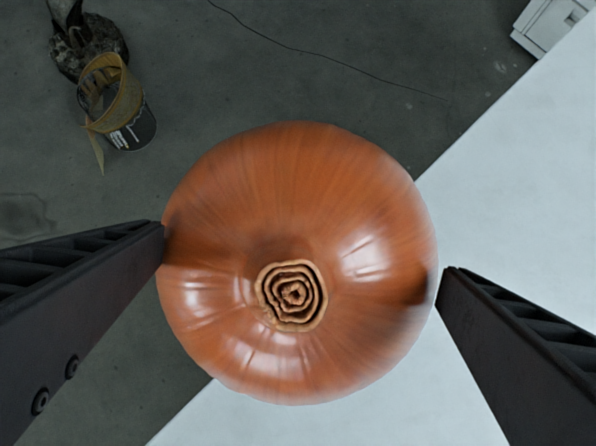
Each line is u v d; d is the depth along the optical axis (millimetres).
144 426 1104
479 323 79
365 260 90
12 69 1383
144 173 1301
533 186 401
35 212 1252
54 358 59
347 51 1456
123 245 80
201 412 334
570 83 435
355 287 89
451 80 1440
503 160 407
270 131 104
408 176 108
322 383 97
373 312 91
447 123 1393
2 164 1290
